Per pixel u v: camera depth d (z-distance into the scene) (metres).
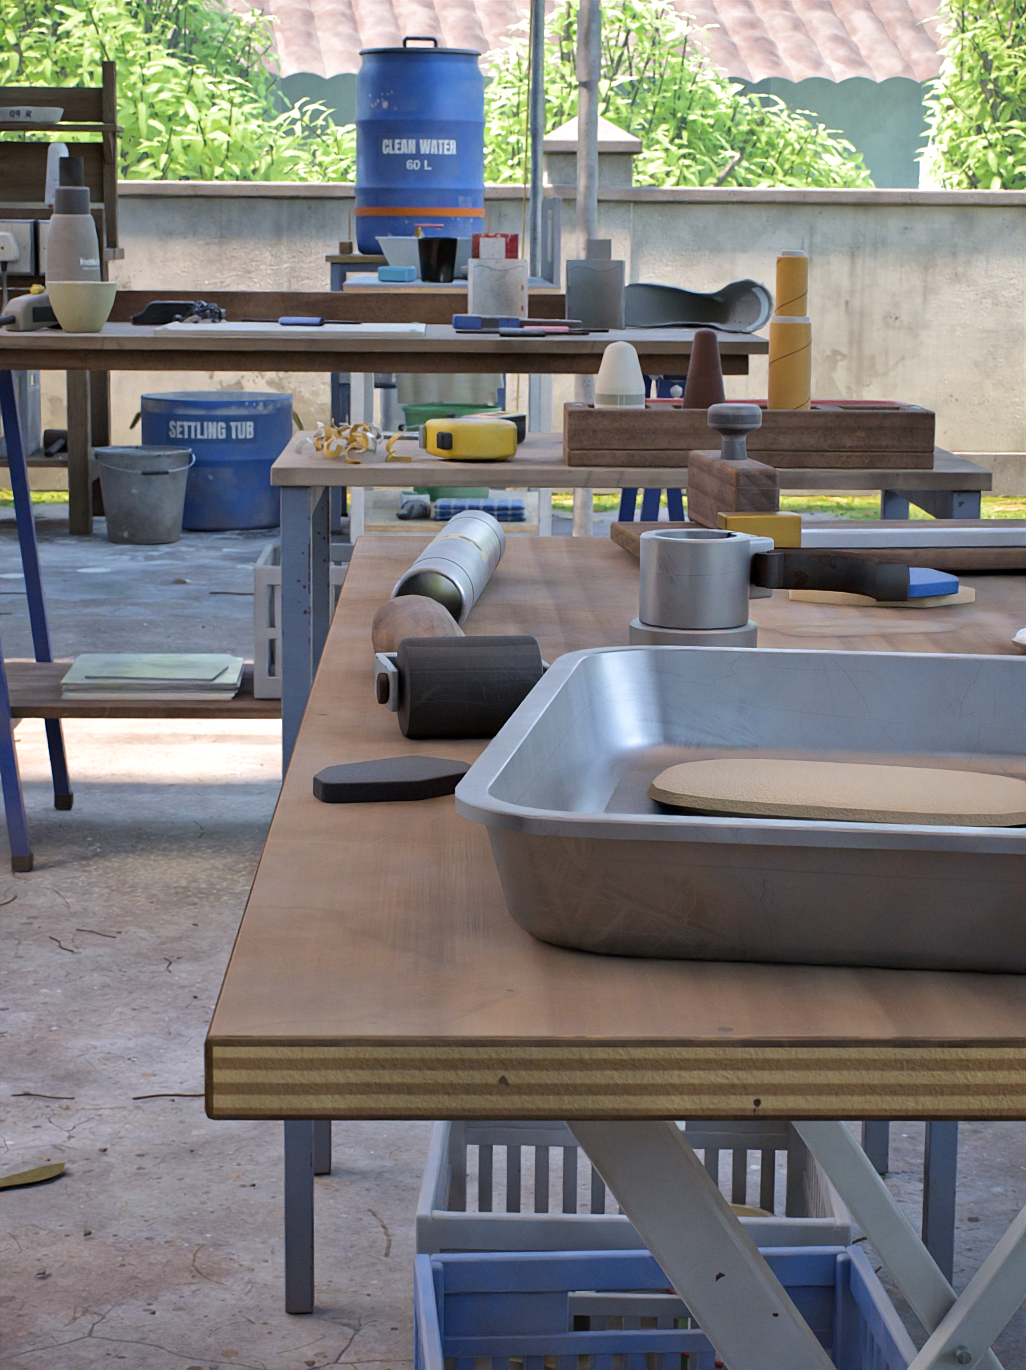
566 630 1.110
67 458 8.426
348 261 8.303
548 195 9.535
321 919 0.647
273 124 11.789
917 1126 2.949
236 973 0.600
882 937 0.601
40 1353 2.338
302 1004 0.577
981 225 9.610
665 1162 0.684
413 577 1.140
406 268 6.476
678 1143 0.685
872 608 1.182
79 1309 2.433
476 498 7.054
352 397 6.443
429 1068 0.556
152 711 4.048
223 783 4.709
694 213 9.580
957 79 11.953
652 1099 0.558
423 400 7.387
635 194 9.541
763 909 0.602
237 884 3.993
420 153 8.270
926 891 0.596
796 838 0.589
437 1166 2.208
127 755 4.949
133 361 3.903
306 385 9.640
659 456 2.319
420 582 1.168
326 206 9.542
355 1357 2.336
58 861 4.126
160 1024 3.296
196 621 6.600
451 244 6.431
